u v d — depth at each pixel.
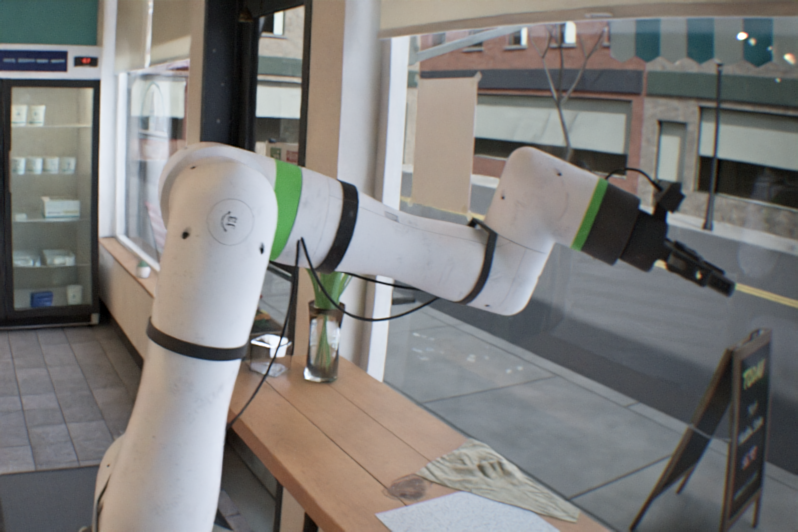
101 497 0.803
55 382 3.941
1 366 4.131
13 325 4.772
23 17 5.038
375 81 1.889
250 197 0.623
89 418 3.497
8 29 5.018
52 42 5.161
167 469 0.667
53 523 2.524
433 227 0.869
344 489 1.172
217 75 2.915
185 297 0.641
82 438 3.270
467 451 1.285
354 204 0.828
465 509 1.094
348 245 0.825
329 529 1.086
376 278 1.965
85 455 3.103
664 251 0.764
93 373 4.115
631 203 0.786
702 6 0.878
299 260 0.843
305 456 1.293
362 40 1.849
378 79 1.891
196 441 0.670
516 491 1.143
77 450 3.146
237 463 3.093
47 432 3.306
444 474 1.218
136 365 4.285
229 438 3.244
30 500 2.673
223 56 2.907
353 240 0.830
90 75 4.558
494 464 1.218
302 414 1.489
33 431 3.305
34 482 2.817
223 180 0.621
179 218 0.643
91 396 3.777
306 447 1.331
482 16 1.415
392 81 1.851
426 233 0.860
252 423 1.433
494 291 0.873
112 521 0.693
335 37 1.873
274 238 0.817
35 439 3.222
